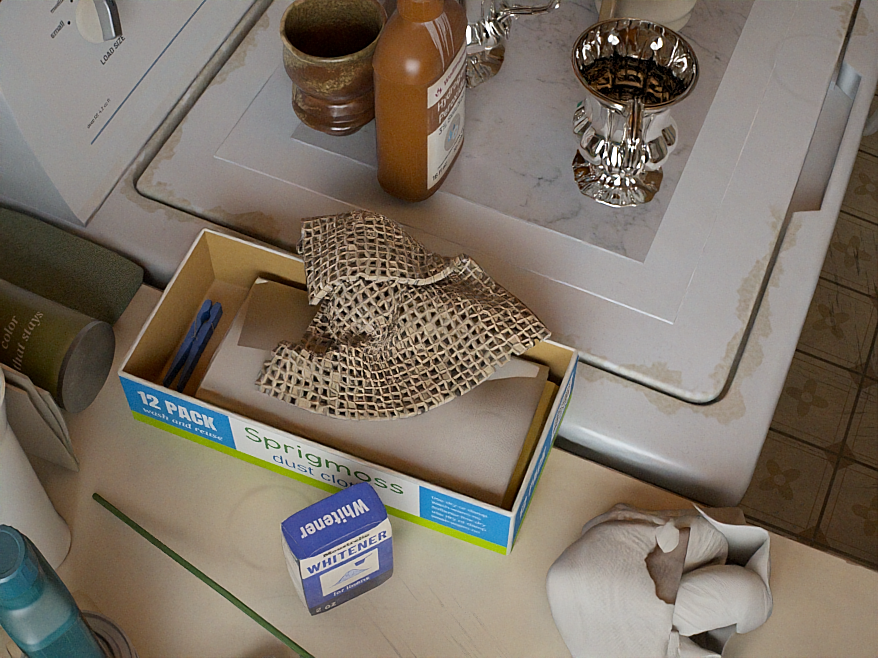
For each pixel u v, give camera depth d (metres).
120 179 1.015
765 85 1.079
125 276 0.954
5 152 0.954
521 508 0.820
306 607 0.814
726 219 1.000
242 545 0.849
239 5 1.109
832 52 1.106
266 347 0.881
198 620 0.819
